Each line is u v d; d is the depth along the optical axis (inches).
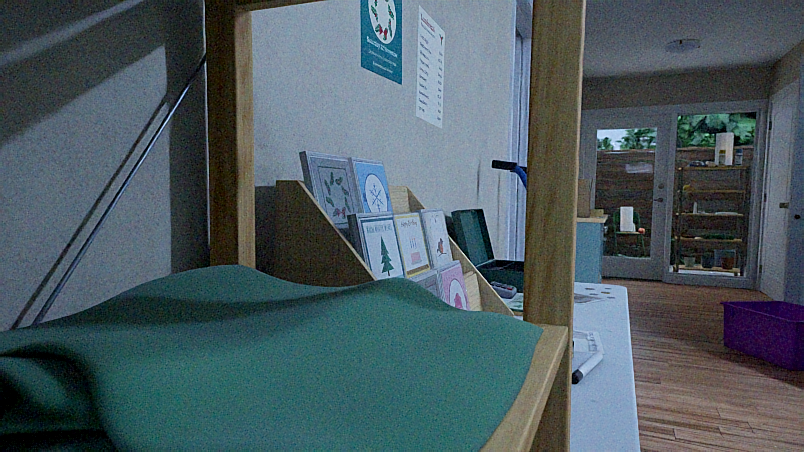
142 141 22.97
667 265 245.37
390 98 47.03
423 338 14.70
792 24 172.47
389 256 29.71
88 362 8.66
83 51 20.44
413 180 53.05
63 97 19.79
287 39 32.42
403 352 13.51
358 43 41.01
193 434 8.11
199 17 25.77
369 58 42.78
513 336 15.29
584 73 237.83
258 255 30.55
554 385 19.75
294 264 28.10
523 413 11.59
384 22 45.18
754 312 132.12
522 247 135.02
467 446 9.42
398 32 48.03
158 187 23.82
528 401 12.26
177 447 7.54
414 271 33.20
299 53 33.65
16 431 7.96
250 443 7.58
